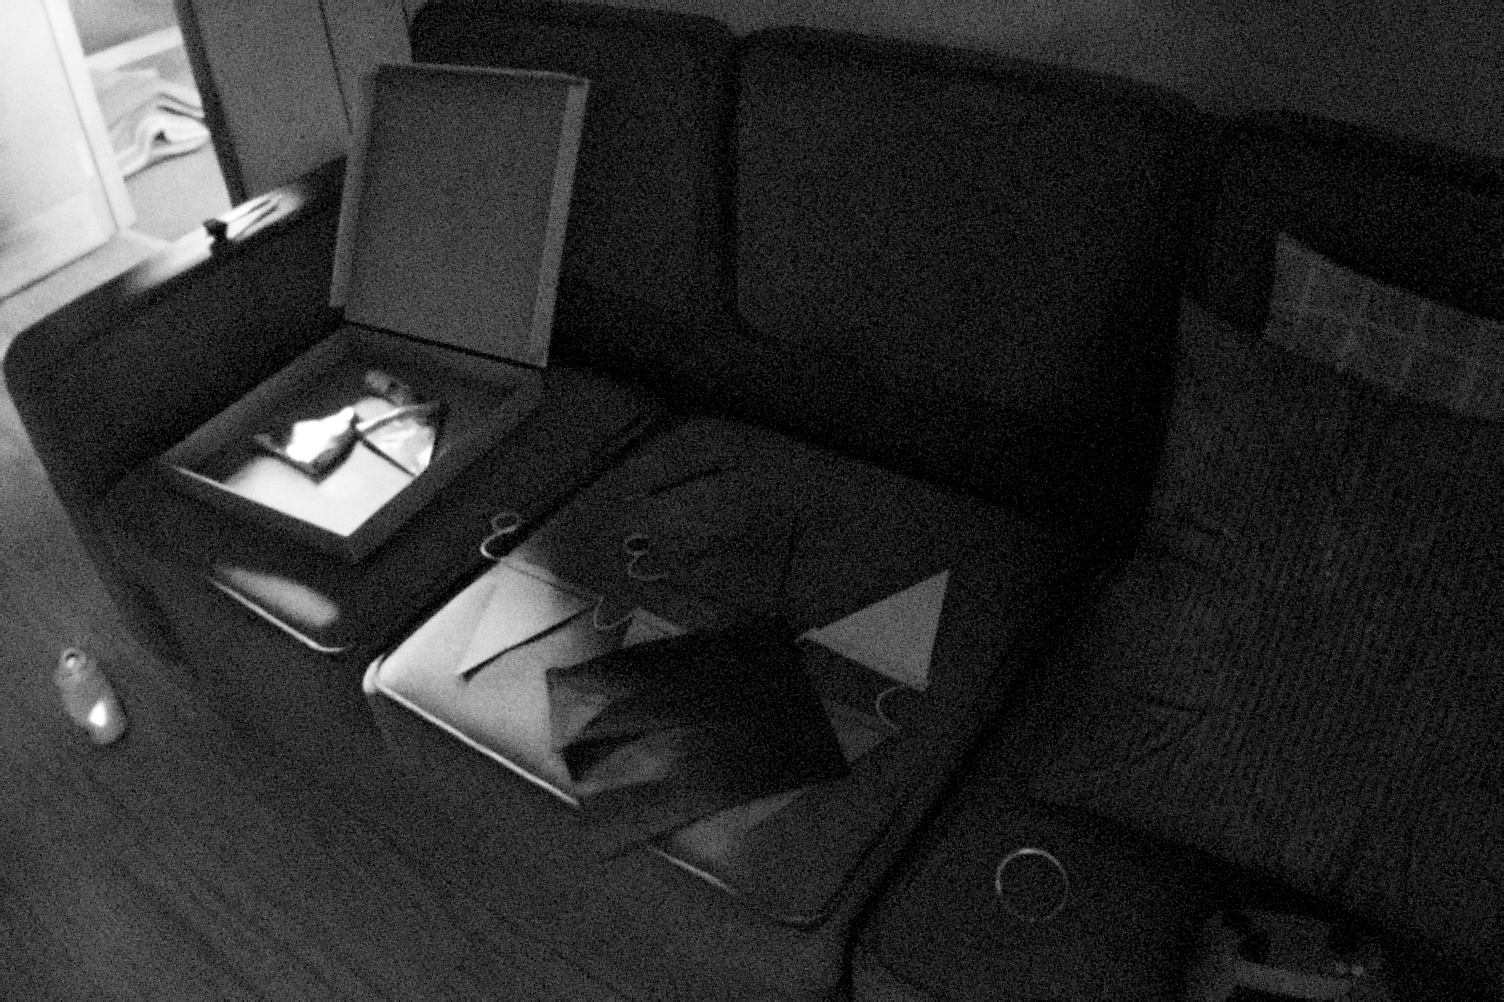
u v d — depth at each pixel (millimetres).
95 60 4504
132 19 4533
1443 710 660
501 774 957
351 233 1425
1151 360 1097
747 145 1236
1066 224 1053
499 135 1315
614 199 1358
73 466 1303
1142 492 1282
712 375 1571
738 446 1261
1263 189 948
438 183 1362
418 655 1044
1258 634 727
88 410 1278
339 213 1514
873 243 1184
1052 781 852
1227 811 749
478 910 1330
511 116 1304
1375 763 683
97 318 1282
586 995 1238
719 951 898
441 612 1094
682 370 1599
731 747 933
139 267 1379
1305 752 708
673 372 1614
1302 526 715
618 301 1466
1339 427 720
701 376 1584
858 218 1181
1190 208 1036
